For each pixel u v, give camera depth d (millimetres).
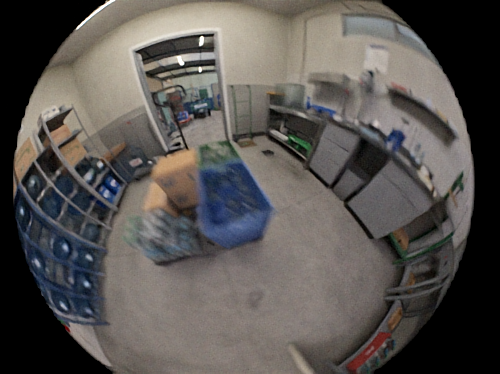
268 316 413
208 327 347
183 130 3398
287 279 598
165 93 4437
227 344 252
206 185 686
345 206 970
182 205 905
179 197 819
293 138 1539
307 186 1248
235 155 823
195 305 463
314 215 963
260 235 716
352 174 830
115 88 612
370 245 601
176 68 2749
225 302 500
